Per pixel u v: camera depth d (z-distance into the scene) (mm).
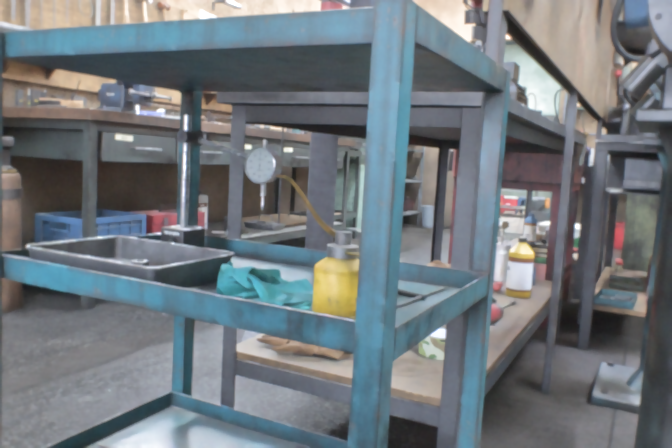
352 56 657
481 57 766
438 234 2869
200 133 1063
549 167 2691
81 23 3280
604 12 2309
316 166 2226
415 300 829
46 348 2131
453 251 1209
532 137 1651
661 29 914
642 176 2412
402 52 535
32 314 2541
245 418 1144
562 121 6366
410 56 551
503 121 904
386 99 543
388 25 538
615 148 2394
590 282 2466
